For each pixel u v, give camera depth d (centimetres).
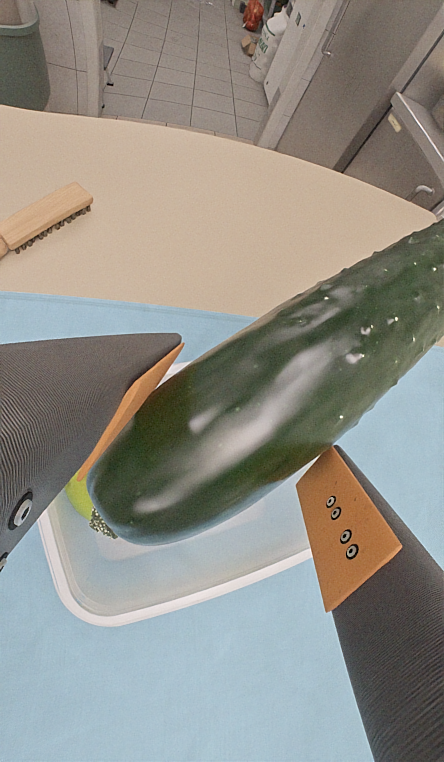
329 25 116.8
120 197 37.3
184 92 195.0
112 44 198.6
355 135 103.9
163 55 212.6
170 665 21.7
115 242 34.7
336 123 115.0
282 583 27.2
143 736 19.3
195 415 7.6
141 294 33.5
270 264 40.3
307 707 23.1
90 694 19.3
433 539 33.6
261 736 21.4
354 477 8.1
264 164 48.3
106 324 31.1
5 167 33.8
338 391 8.5
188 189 41.1
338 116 113.3
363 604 5.1
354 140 106.0
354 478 8.1
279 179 47.9
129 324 31.8
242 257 39.4
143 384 5.1
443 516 35.2
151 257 35.4
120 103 170.5
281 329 8.9
